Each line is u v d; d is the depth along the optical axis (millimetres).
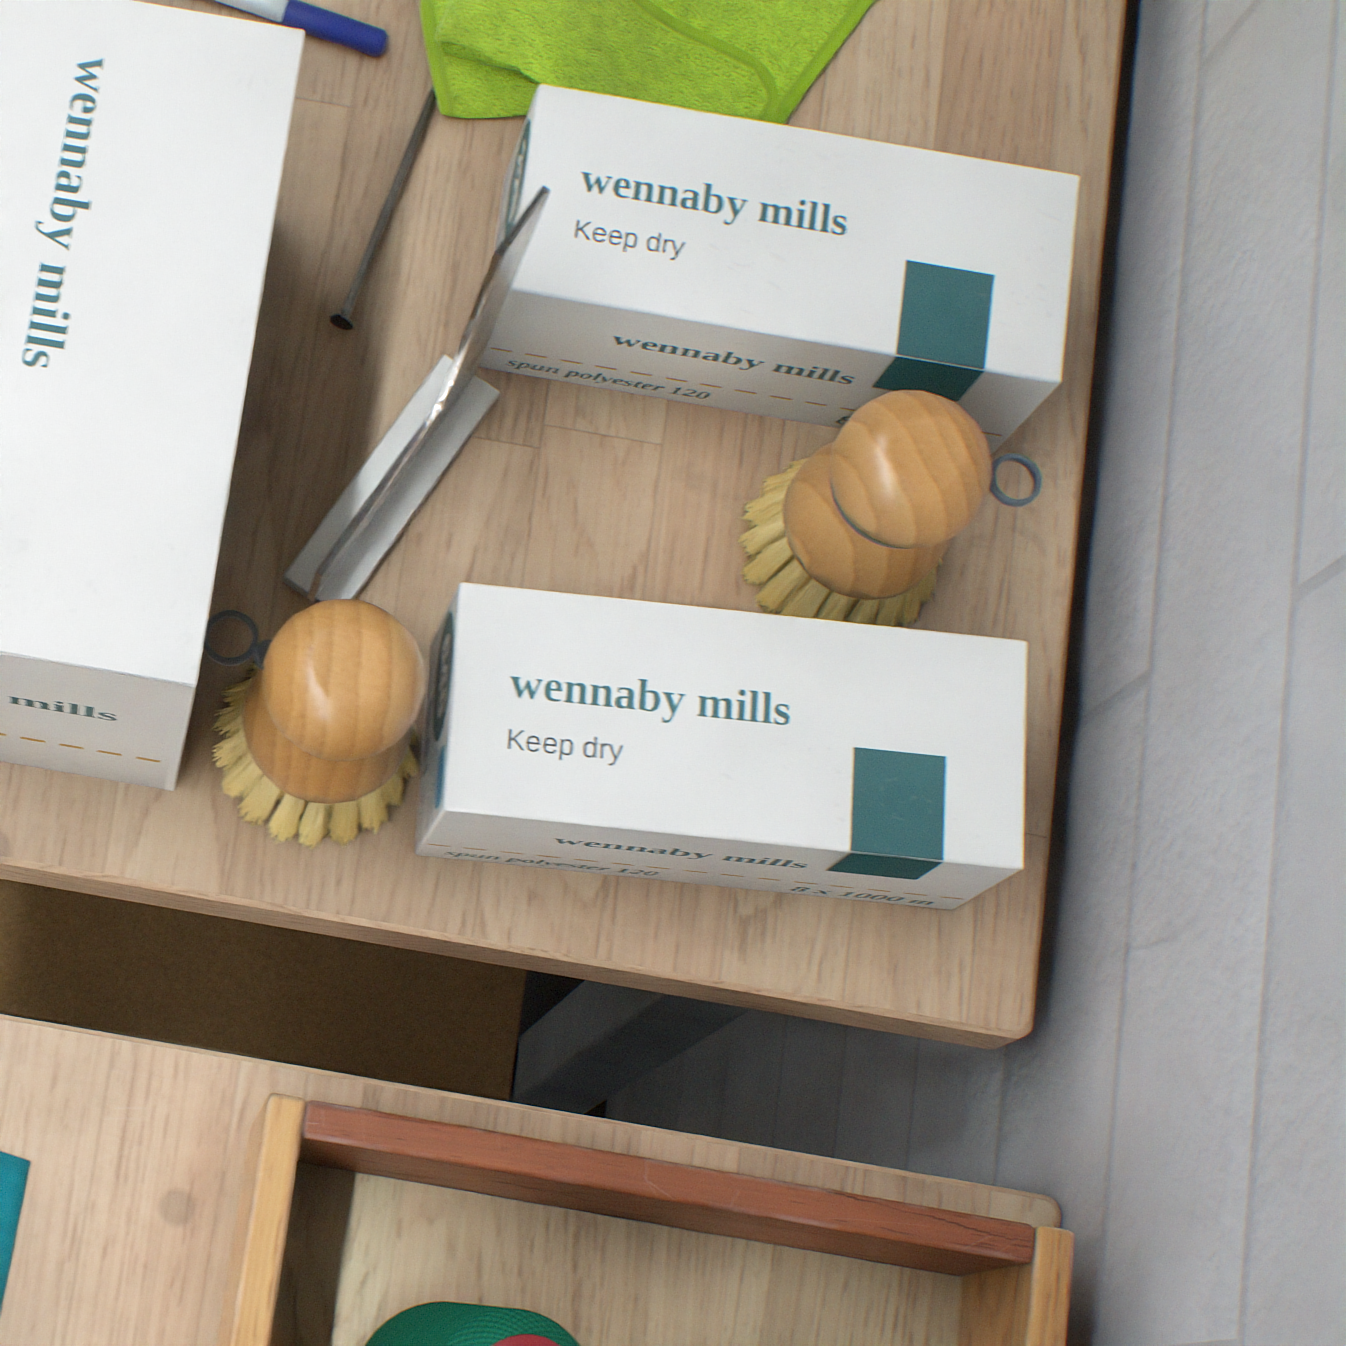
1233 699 846
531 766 874
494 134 997
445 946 942
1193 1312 799
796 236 918
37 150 846
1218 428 898
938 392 931
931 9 1015
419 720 947
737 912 935
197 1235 905
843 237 919
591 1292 900
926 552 907
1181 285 961
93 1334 896
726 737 878
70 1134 911
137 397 829
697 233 917
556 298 912
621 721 878
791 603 947
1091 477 1016
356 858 935
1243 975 804
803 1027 1302
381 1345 844
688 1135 919
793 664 885
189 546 819
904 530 872
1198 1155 814
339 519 957
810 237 918
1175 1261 818
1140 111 1032
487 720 877
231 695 946
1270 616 829
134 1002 1528
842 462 877
